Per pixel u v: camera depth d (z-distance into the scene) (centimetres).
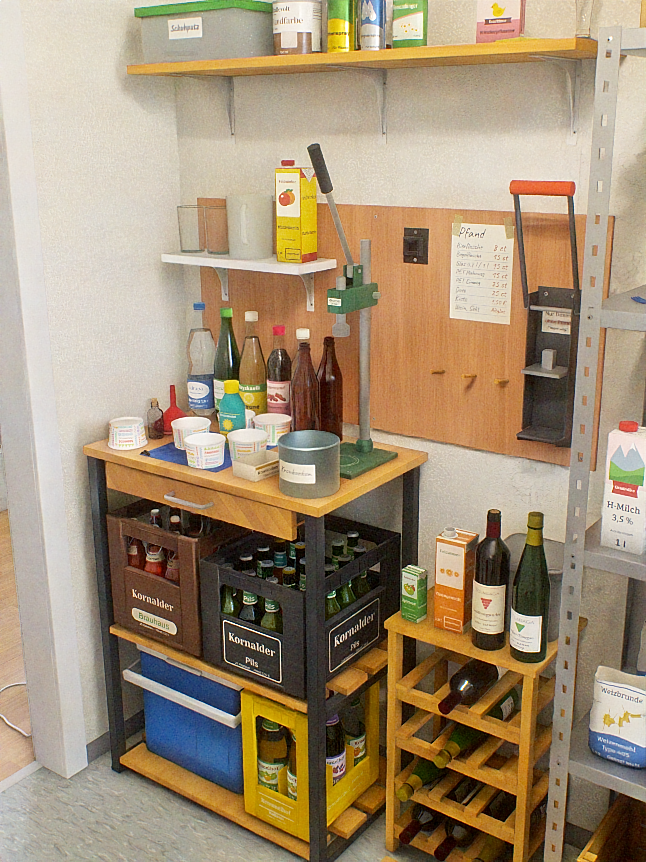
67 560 251.1
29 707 268.7
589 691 225.1
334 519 252.5
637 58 186.5
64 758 262.1
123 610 249.5
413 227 222.2
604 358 204.1
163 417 253.2
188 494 223.9
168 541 233.0
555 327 207.2
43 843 240.0
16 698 301.6
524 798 209.2
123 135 244.4
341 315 215.3
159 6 222.0
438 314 223.7
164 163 257.0
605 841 205.5
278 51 212.6
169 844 239.4
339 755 237.6
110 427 239.3
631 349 200.5
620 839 215.3
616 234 196.7
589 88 193.1
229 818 243.0
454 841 223.2
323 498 206.1
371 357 237.4
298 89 233.2
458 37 206.6
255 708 230.5
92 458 241.0
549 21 194.6
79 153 234.4
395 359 233.5
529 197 205.7
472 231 213.6
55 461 242.7
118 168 244.8
